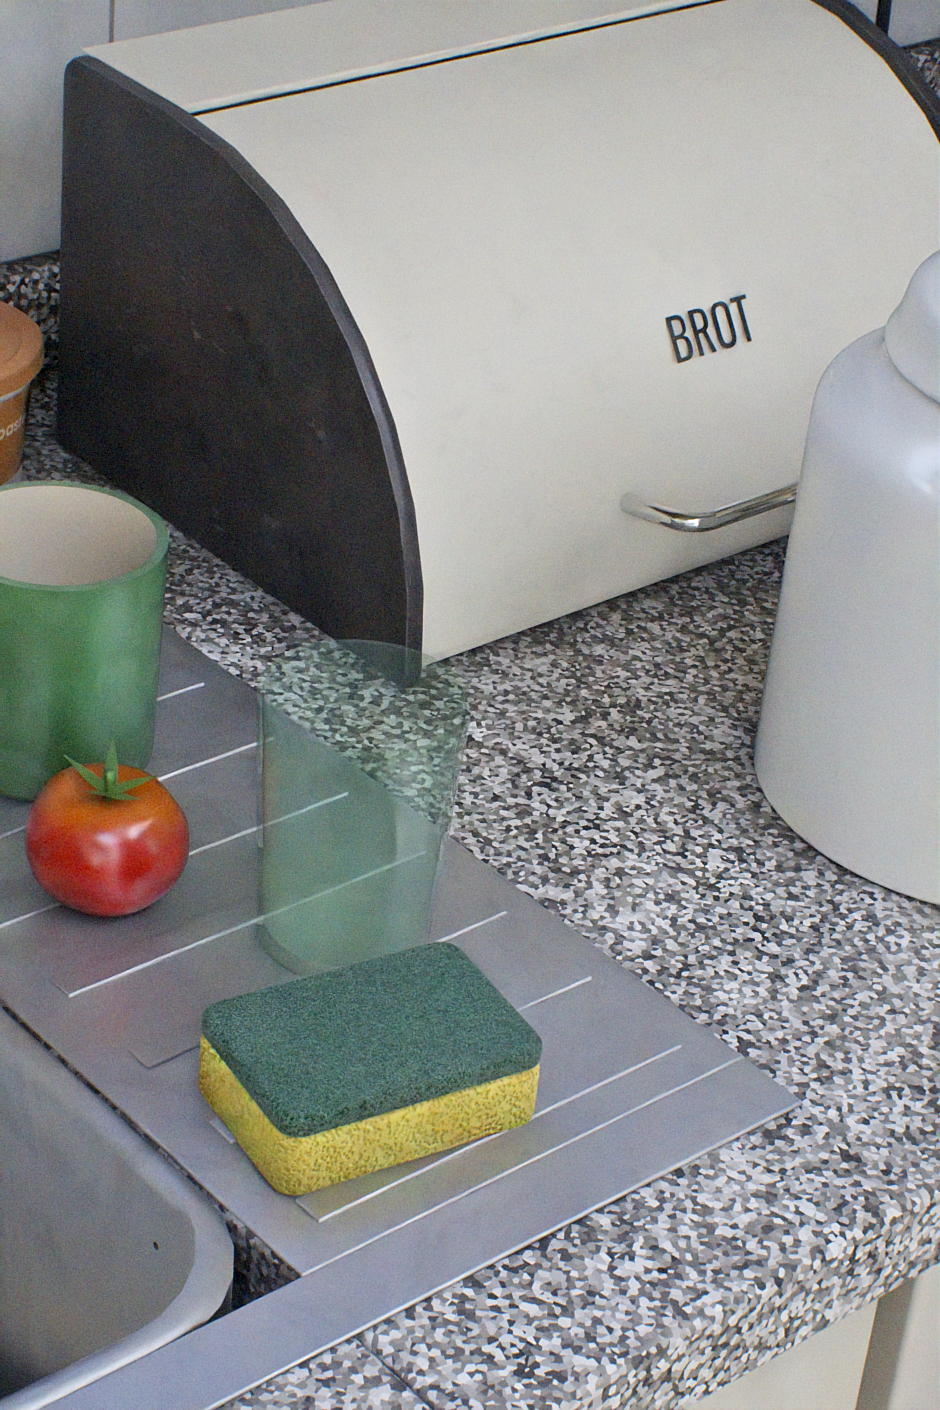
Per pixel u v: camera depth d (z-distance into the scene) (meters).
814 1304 1.004
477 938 1.112
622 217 1.309
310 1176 0.985
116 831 1.072
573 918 1.131
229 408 1.282
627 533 1.305
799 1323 1.003
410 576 1.226
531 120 1.320
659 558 1.324
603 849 1.169
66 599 1.103
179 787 1.173
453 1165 1.008
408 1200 0.992
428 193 1.268
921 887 1.156
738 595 1.339
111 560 1.175
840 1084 1.066
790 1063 1.072
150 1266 1.006
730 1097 1.051
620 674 1.276
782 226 1.353
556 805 1.191
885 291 1.382
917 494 1.090
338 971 1.035
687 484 1.320
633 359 1.294
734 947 1.125
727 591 1.341
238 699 1.228
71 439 1.382
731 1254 0.989
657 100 1.357
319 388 1.231
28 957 1.078
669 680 1.275
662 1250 0.987
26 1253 1.071
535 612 1.286
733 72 1.389
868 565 1.115
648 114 1.348
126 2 1.399
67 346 1.362
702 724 1.250
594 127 1.329
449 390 1.237
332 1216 0.983
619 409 1.289
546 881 1.148
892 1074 1.073
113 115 1.284
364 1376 0.929
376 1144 0.993
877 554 1.110
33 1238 1.063
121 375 1.336
